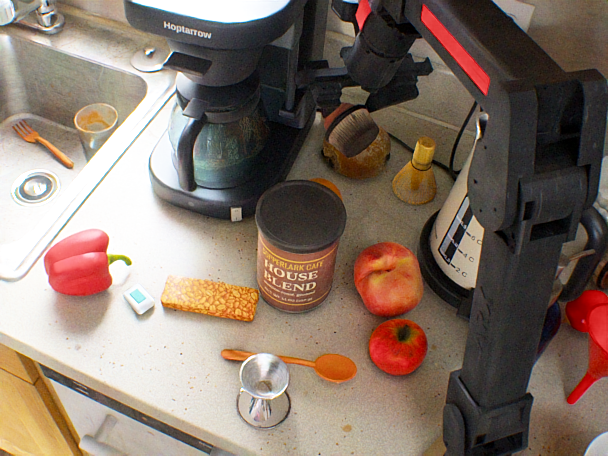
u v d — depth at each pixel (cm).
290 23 77.5
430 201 101.2
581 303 85.5
